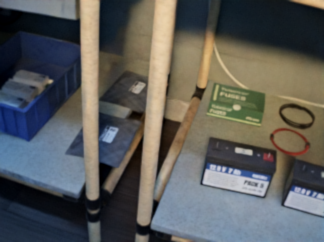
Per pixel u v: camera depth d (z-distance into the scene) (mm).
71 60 1196
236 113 1093
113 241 1006
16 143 950
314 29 1100
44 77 1117
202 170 951
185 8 1180
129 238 1018
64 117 1044
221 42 1211
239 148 879
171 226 815
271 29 1140
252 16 1134
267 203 885
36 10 648
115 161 923
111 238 1013
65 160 922
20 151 930
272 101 1208
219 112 1104
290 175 878
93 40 628
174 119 1417
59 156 930
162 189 927
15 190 1103
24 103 1029
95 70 665
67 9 631
